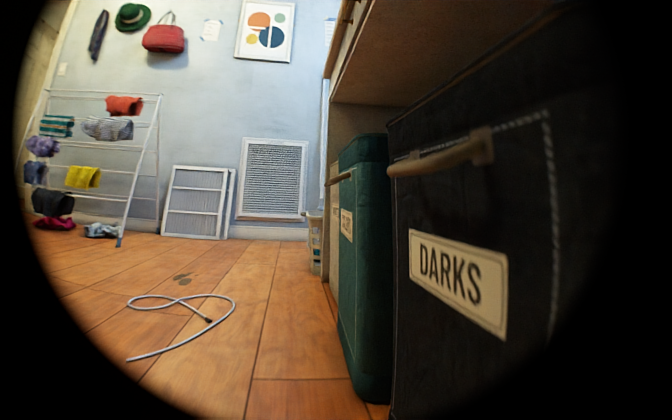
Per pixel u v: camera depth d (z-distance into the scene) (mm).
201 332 576
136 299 710
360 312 424
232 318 676
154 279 899
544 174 138
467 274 196
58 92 1900
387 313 411
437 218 248
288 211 1912
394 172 258
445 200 237
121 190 1825
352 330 462
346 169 601
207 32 2132
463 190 212
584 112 116
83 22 2035
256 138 2004
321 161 1827
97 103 1923
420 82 927
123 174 1849
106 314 581
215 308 727
